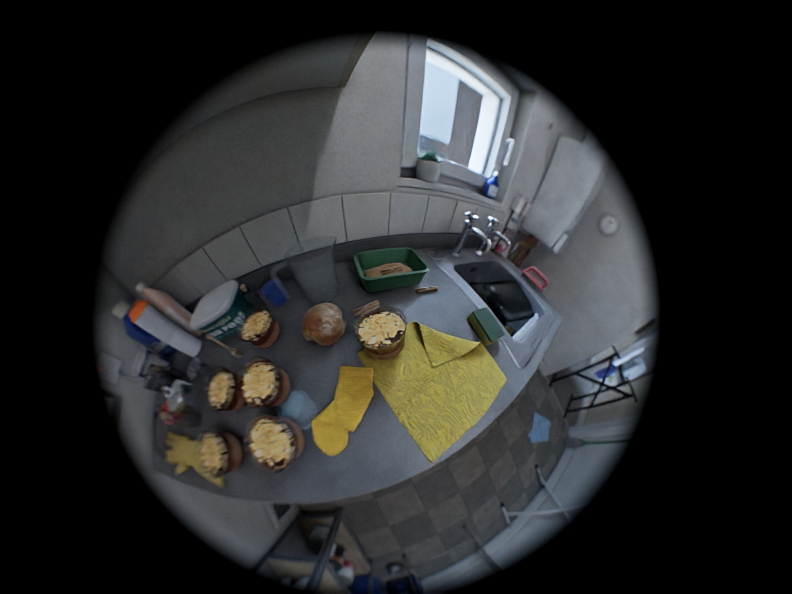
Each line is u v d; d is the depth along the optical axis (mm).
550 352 858
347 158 221
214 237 213
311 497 113
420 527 333
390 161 251
